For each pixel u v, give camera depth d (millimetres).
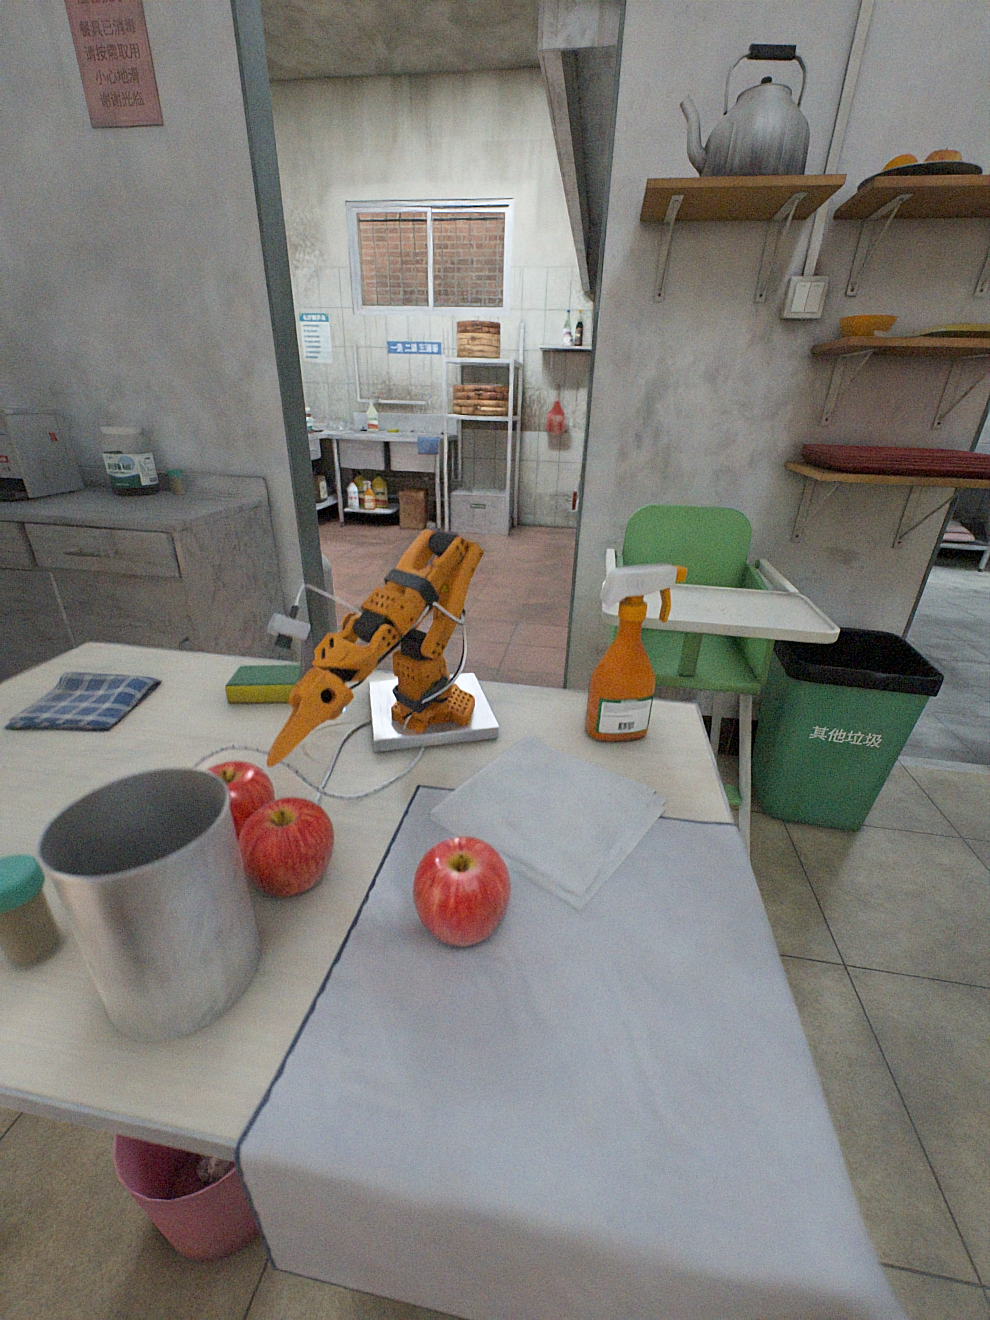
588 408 1573
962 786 1835
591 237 4380
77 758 650
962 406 1433
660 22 1233
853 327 1306
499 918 424
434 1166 312
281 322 1646
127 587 1571
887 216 1288
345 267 4770
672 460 1597
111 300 1665
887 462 1264
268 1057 364
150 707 758
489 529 5034
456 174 4380
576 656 1900
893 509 1557
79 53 1424
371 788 615
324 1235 339
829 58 1213
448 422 5137
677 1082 357
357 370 5082
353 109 4316
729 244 1373
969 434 1455
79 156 1523
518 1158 318
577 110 2527
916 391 1435
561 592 3568
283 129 4441
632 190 1361
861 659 1689
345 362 5086
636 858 531
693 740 722
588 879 501
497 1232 300
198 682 826
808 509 1592
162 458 1847
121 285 1643
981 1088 1015
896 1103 989
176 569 1492
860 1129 952
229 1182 707
